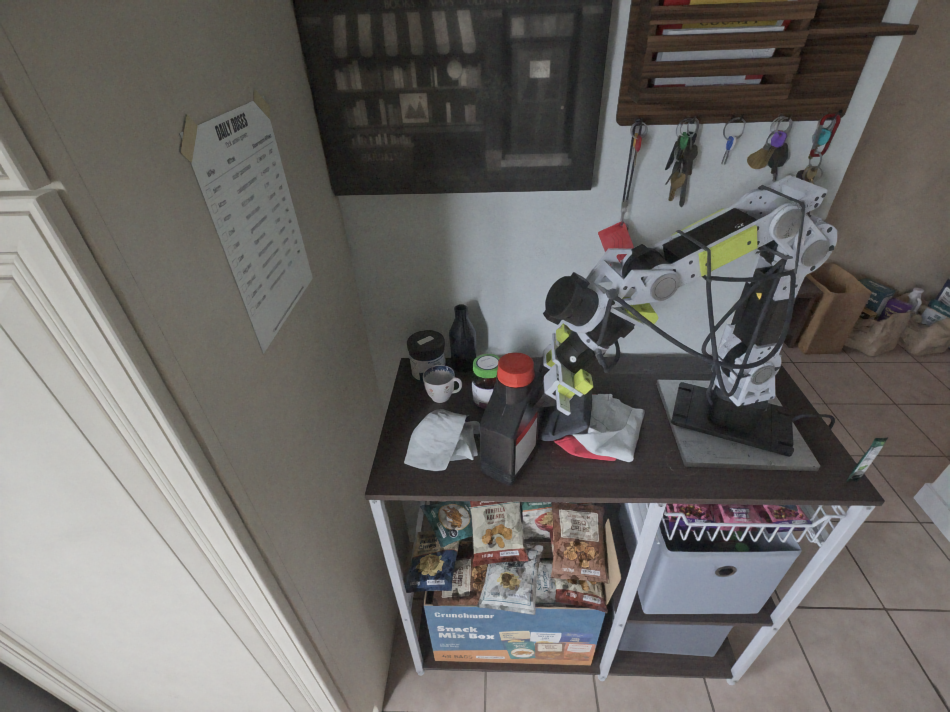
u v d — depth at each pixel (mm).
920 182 2251
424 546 1231
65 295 386
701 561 971
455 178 892
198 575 667
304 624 787
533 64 777
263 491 649
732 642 1398
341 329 972
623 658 1326
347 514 1006
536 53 767
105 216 391
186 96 492
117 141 403
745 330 809
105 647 829
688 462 865
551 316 676
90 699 1007
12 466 529
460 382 1008
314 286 831
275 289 683
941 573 1539
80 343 417
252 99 624
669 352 1159
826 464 869
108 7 394
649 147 879
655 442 924
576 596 1098
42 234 355
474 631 1214
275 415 685
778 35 693
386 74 793
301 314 776
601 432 899
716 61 715
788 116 828
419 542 1251
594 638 1212
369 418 1178
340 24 754
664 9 680
